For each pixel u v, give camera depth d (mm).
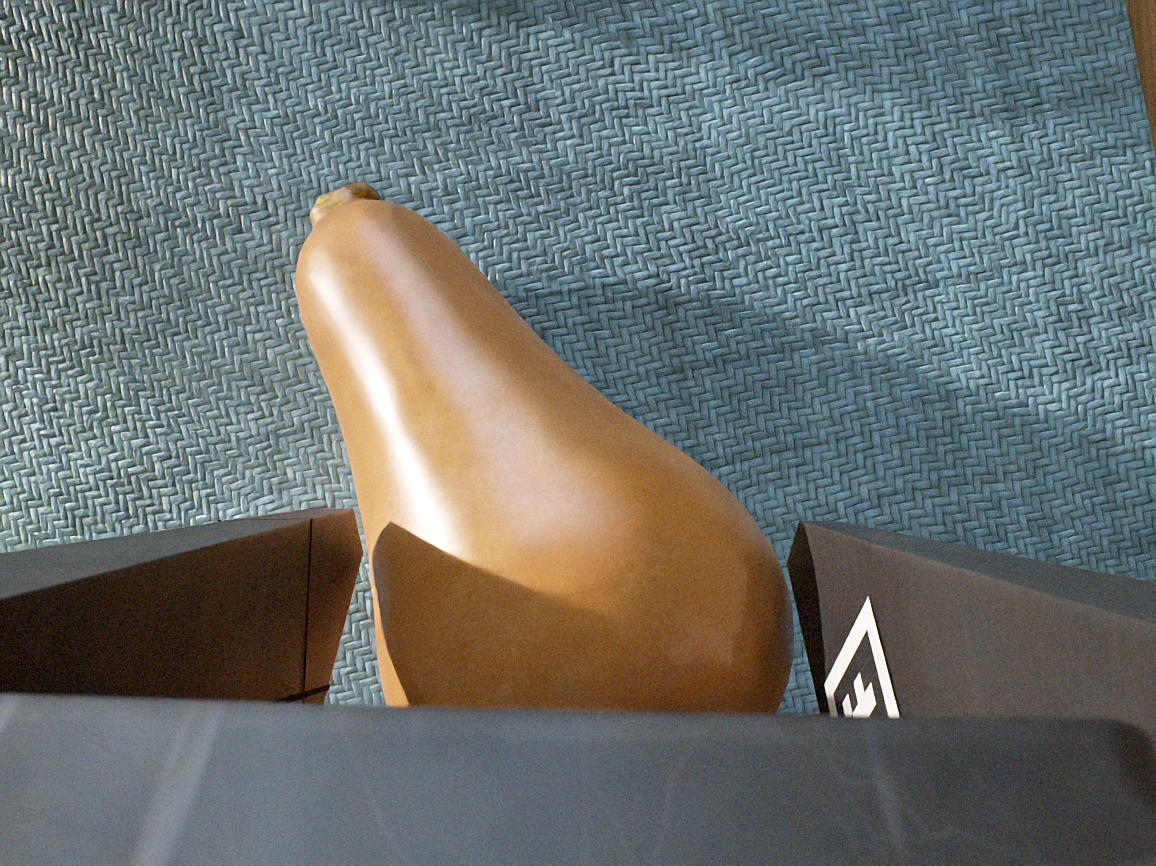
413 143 171
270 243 173
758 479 172
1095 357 171
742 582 117
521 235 172
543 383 131
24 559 64
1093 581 68
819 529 116
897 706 87
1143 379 171
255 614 87
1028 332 171
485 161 171
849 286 171
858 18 169
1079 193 170
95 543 75
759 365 172
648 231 171
